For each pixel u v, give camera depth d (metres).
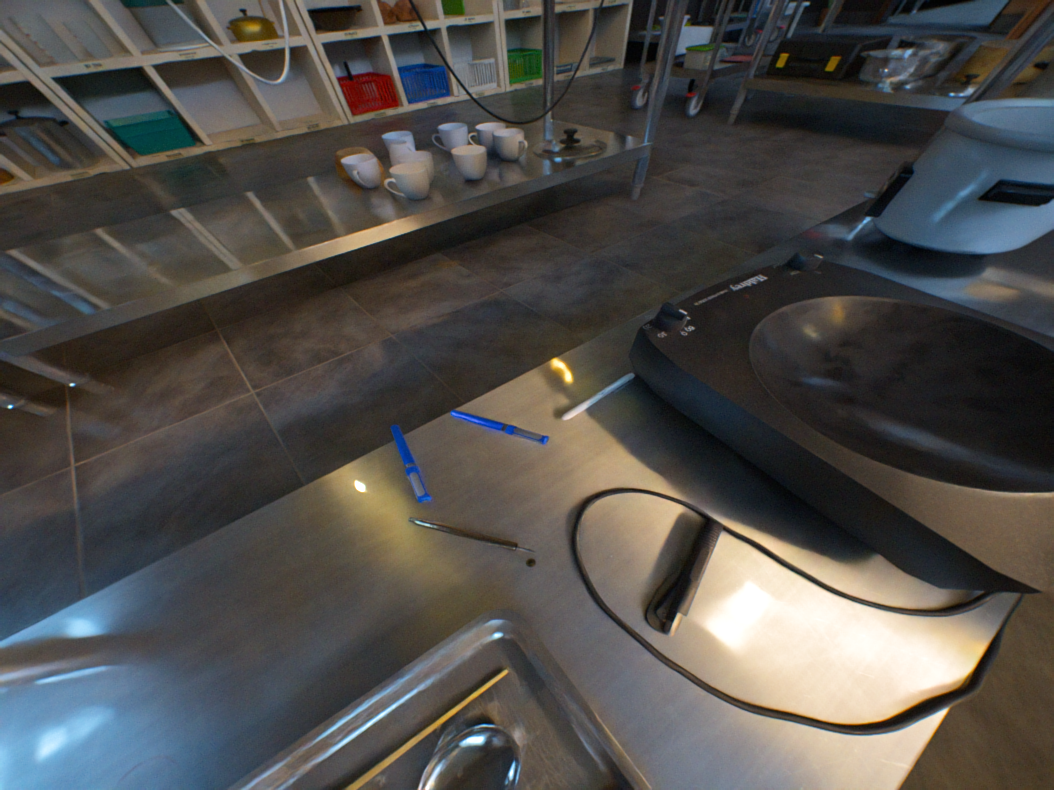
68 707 0.285
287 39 0.542
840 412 0.370
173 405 0.743
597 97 2.292
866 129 1.630
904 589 0.308
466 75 2.548
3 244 1.304
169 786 0.254
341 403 0.723
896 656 0.279
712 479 0.382
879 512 0.275
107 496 0.614
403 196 0.897
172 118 1.787
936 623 0.292
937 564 0.262
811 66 1.495
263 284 1.033
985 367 0.372
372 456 0.422
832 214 1.128
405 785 0.247
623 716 0.265
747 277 0.459
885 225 0.630
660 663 0.284
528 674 0.283
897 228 0.613
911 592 0.306
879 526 0.283
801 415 0.335
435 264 1.056
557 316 0.868
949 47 1.347
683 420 0.433
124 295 0.684
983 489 0.266
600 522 0.358
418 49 2.304
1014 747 0.370
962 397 0.367
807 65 1.502
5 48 1.399
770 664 0.280
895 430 0.352
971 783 0.356
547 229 1.162
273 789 0.248
